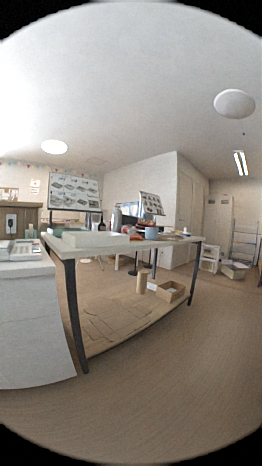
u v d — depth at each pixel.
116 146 2.578
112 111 1.498
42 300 0.395
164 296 1.299
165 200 2.804
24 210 0.751
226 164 2.645
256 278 2.057
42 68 0.525
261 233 2.843
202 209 3.675
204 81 0.767
